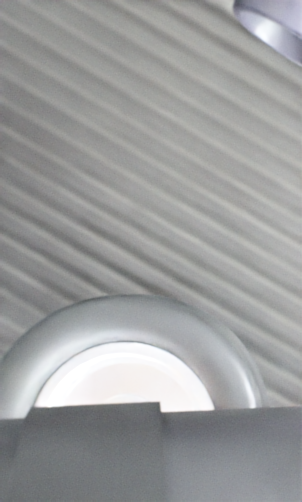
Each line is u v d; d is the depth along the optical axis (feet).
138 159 0.794
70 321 0.649
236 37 0.790
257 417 0.330
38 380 0.656
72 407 0.328
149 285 0.795
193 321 0.650
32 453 0.295
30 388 0.654
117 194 0.795
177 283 0.794
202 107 0.791
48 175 0.796
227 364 0.647
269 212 0.791
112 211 0.795
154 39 0.792
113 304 0.650
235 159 0.791
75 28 0.793
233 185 0.792
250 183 0.791
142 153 0.793
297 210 0.791
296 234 0.791
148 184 0.794
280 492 0.296
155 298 0.660
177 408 0.675
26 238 0.797
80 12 0.793
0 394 0.651
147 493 0.283
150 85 0.792
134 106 0.793
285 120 0.790
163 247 0.794
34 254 0.797
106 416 0.318
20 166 0.797
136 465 0.293
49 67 0.795
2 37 0.795
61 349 0.651
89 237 0.796
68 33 0.794
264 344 0.793
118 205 0.795
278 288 0.792
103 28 0.793
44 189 0.796
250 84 0.790
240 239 0.792
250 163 0.791
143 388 0.675
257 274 0.792
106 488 0.284
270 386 0.794
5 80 0.796
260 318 0.793
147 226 0.794
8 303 0.799
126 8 0.792
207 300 0.794
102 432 0.306
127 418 0.316
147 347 0.664
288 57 0.751
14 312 0.799
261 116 0.790
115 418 0.316
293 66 0.789
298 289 0.792
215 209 0.793
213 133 0.792
